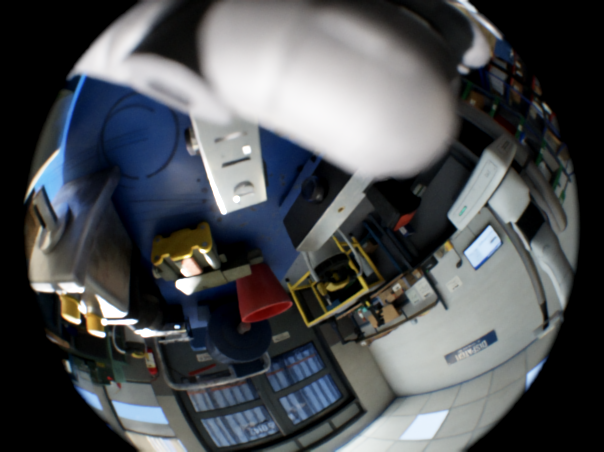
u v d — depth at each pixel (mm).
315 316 2893
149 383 954
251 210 229
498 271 1057
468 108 323
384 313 2252
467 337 1240
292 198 218
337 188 160
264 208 238
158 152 115
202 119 67
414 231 1959
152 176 127
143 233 163
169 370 1279
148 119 88
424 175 1599
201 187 168
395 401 1768
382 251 2575
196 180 159
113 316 86
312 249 219
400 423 1034
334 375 2229
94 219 59
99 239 72
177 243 176
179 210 173
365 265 2463
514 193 195
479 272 1279
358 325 2935
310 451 904
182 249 173
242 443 859
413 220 2128
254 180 112
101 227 77
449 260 1655
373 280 2711
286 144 178
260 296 281
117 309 81
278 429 1245
